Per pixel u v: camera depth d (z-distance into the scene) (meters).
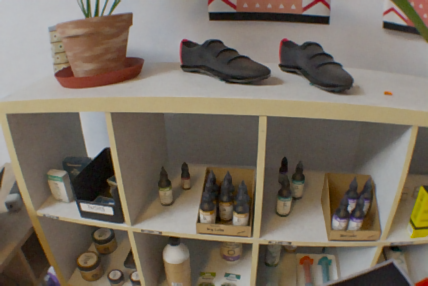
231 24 1.026
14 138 0.801
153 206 0.938
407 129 0.626
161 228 0.846
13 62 1.217
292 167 1.231
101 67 0.784
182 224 0.861
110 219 0.858
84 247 1.217
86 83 0.749
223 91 0.677
